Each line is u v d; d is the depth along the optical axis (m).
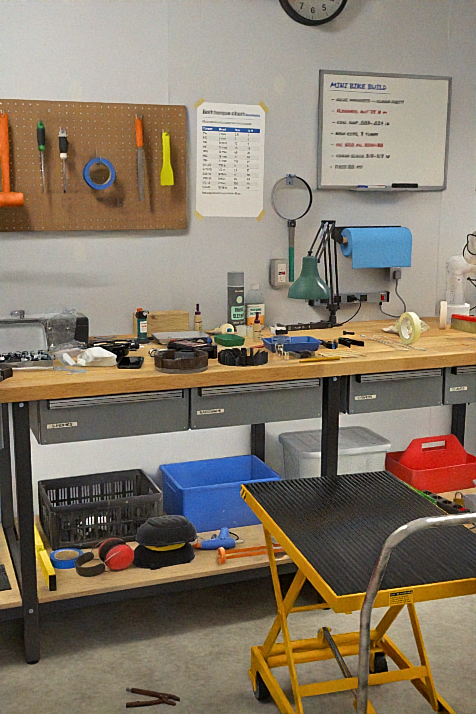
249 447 3.614
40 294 3.191
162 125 3.207
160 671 2.633
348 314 3.661
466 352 2.972
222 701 2.481
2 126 2.960
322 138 3.457
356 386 2.871
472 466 3.567
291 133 3.418
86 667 2.654
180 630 2.877
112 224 3.211
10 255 3.127
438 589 1.827
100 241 3.232
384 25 3.471
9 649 2.755
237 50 3.279
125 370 2.664
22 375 2.589
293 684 2.191
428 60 3.569
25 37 3.007
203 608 3.027
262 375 2.708
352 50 3.443
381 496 2.335
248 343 3.129
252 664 2.488
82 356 2.719
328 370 2.788
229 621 2.937
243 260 3.447
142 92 3.184
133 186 3.212
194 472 3.378
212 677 2.602
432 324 3.575
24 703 2.468
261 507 2.254
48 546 3.010
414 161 3.622
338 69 3.437
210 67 3.255
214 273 3.415
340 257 3.597
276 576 2.293
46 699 2.488
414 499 2.311
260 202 3.426
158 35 3.165
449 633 2.863
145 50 3.159
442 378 2.986
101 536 3.002
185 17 3.186
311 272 2.900
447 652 2.746
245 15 3.265
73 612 2.996
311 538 2.054
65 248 3.191
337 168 3.504
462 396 3.030
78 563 2.823
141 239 3.286
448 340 3.203
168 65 3.197
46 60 3.045
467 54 3.626
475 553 1.972
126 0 3.102
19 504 2.557
